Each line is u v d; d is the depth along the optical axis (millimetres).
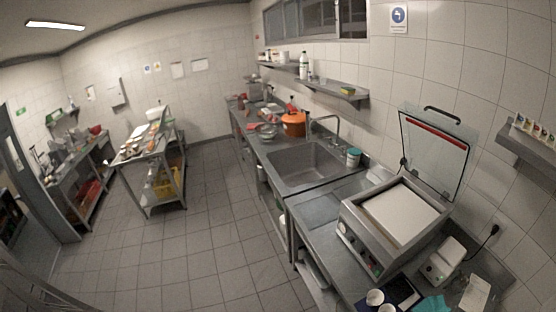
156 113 2808
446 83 648
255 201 2396
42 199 1221
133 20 2255
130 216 2178
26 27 519
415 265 664
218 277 1530
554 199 202
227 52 3228
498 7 268
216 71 3325
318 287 1243
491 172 513
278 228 2011
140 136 2231
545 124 238
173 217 2191
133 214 2214
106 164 2839
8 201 1325
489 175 524
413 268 654
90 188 2368
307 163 1845
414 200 759
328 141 1725
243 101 2966
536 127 231
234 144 3789
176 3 2289
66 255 1419
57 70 1856
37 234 1527
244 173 2930
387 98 1029
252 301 1334
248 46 3308
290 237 1420
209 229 2032
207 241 1889
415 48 738
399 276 640
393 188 848
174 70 3016
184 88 3245
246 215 2201
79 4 930
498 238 464
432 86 725
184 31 2760
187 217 2193
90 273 1325
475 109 544
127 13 1913
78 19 1222
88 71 2295
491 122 482
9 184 1981
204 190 2632
